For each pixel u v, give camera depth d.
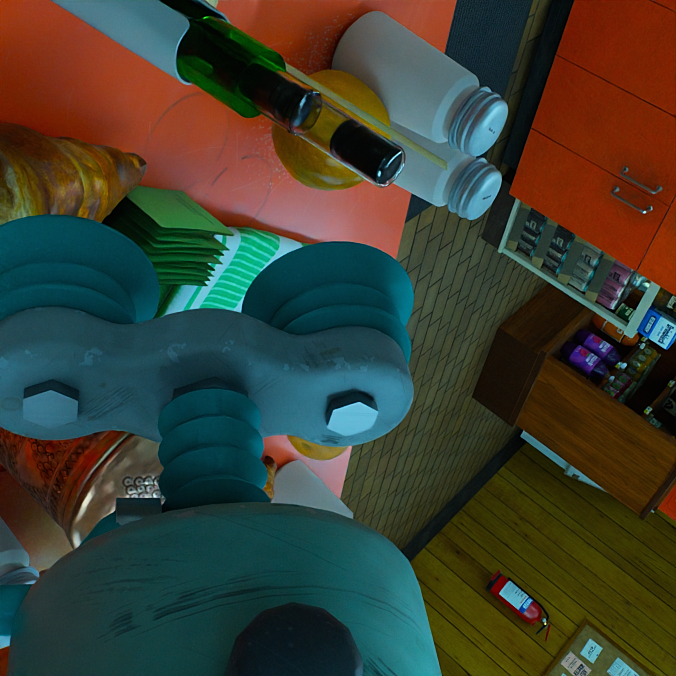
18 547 0.432
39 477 0.411
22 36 0.362
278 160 0.559
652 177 2.799
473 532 6.266
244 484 0.121
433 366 4.140
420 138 0.563
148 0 0.225
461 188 0.554
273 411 0.143
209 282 0.537
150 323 0.135
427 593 5.897
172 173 0.486
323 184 0.507
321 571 0.093
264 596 0.088
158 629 0.085
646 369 4.901
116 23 0.232
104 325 0.134
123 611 0.088
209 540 0.092
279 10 0.476
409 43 0.517
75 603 0.091
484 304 4.192
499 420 6.090
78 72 0.395
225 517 0.094
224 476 0.121
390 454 4.453
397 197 0.724
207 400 0.131
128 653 0.084
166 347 0.131
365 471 4.285
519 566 6.127
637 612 6.002
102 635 0.087
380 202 0.705
